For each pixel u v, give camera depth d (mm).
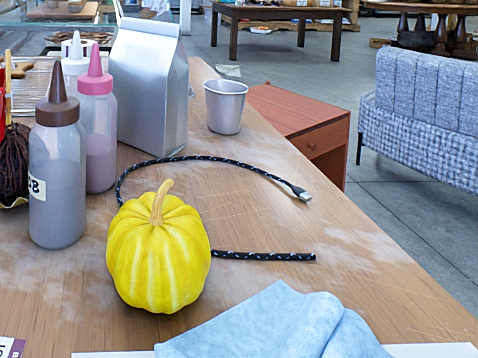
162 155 508
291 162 509
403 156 1909
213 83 639
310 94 3399
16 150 393
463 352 257
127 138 546
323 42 5919
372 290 306
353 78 3937
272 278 316
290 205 415
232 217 393
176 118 523
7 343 257
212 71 958
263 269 325
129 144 546
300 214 400
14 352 251
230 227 378
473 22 8725
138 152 529
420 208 1776
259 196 431
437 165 1774
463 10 4685
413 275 322
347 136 1456
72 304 288
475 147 1651
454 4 4881
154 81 511
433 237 1582
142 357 250
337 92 3469
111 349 255
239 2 4582
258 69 4229
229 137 581
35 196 341
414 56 1855
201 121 641
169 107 505
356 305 292
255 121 645
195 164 499
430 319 281
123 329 269
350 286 309
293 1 4614
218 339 261
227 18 7281
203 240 288
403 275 322
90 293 298
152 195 322
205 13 9366
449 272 1398
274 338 260
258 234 369
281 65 4427
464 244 1545
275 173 480
